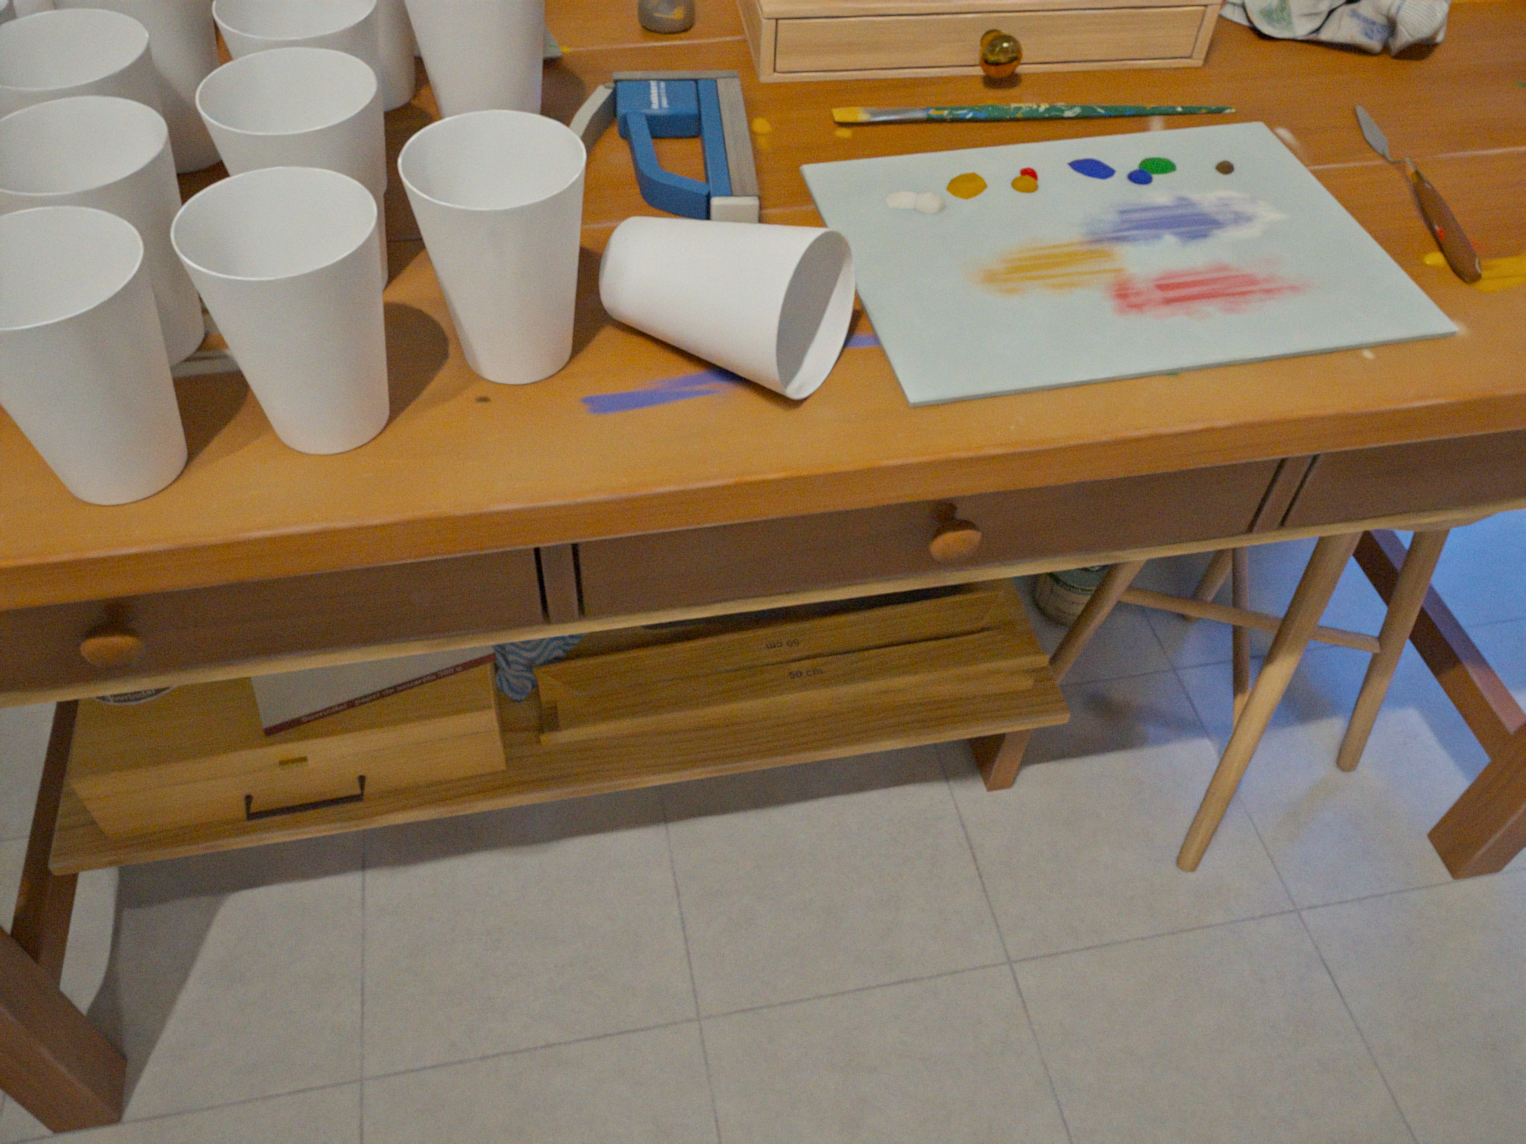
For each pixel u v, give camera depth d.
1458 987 1.317
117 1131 1.175
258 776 1.125
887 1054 1.249
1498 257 0.800
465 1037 1.244
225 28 0.691
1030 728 1.362
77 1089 1.107
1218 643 1.611
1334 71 0.957
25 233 0.574
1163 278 0.761
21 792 1.406
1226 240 0.791
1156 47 0.936
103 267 0.591
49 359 0.531
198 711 1.121
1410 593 1.258
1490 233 0.818
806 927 1.334
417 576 0.713
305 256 0.630
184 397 0.668
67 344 0.529
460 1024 1.253
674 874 1.369
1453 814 1.384
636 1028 1.257
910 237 0.780
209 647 0.723
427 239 0.618
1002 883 1.377
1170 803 1.451
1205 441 0.691
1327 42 0.989
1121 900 1.368
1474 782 1.345
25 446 0.639
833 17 0.887
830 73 0.915
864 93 0.909
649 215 0.796
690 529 0.729
